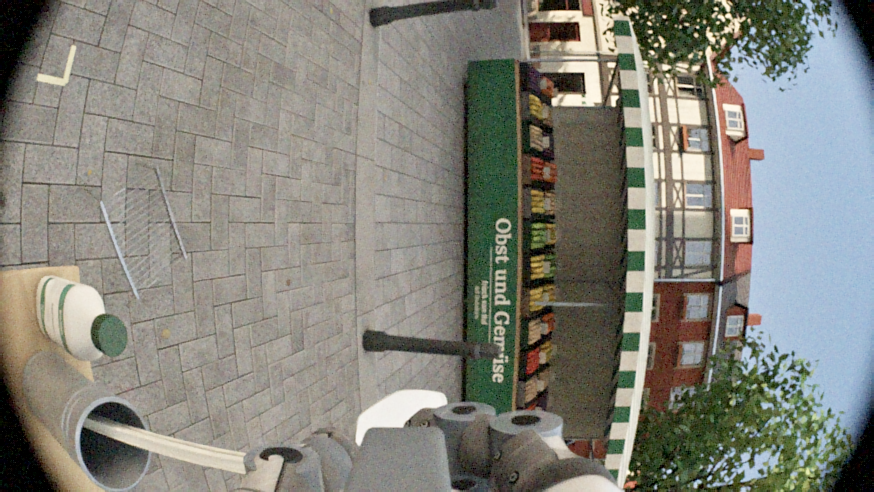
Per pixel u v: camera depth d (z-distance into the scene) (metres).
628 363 4.251
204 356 1.438
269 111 1.835
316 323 2.291
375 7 2.871
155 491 1.038
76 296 0.273
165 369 1.226
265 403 1.795
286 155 2.003
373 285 3.024
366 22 2.752
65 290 0.275
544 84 5.678
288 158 2.015
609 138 7.431
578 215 7.636
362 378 2.827
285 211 2.010
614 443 4.284
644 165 4.167
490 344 2.657
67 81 0.768
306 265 2.198
